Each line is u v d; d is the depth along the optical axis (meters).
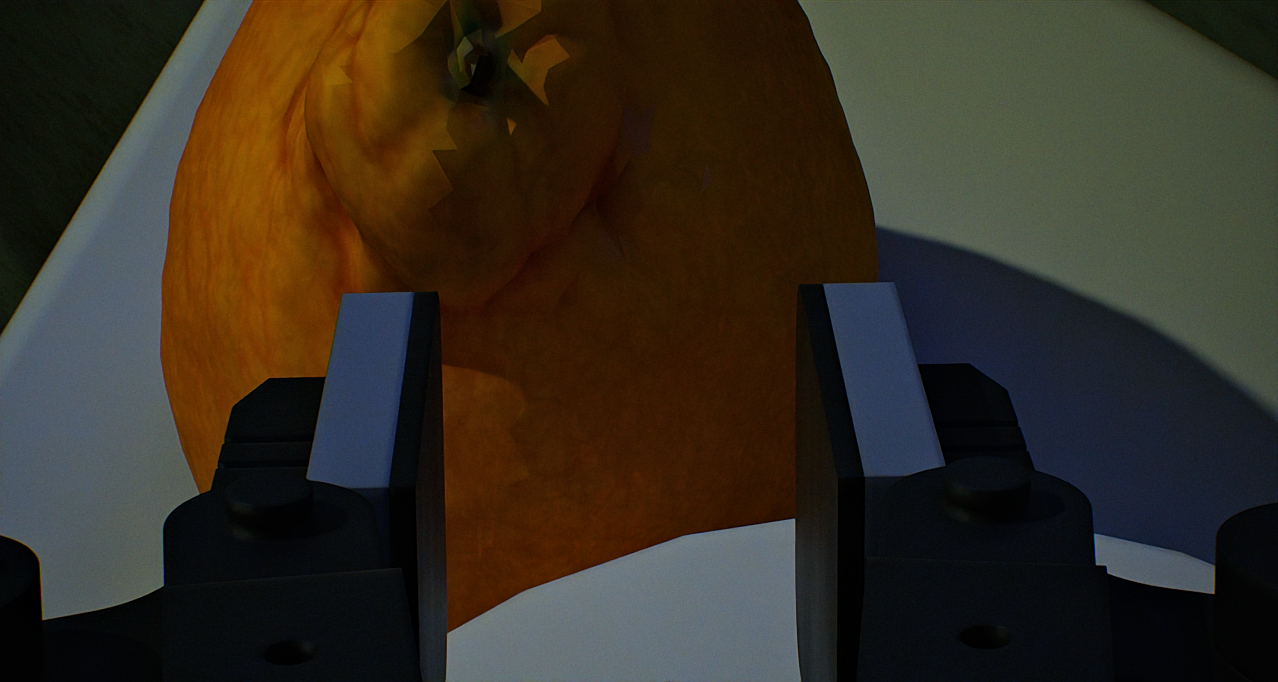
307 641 0.155
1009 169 0.355
